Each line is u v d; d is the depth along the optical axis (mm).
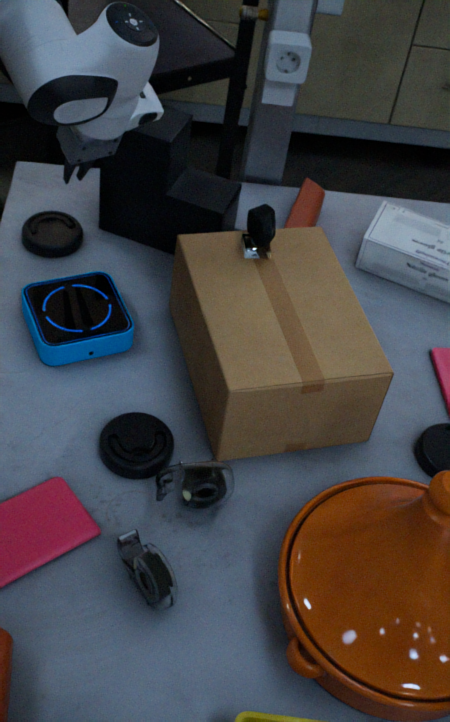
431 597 944
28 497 1114
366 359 1177
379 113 3099
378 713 980
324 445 1245
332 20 2853
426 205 1686
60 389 1258
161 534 1119
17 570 1045
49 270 1424
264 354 1157
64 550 1074
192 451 1215
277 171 1654
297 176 3112
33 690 962
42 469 1162
